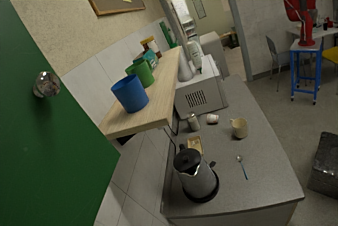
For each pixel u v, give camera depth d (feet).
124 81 1.498
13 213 0.371
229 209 1.883
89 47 1.704
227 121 3.219
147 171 2.146
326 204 3.002
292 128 5.362
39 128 0.560
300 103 6.035
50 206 0.499
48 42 1.187
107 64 1.963
